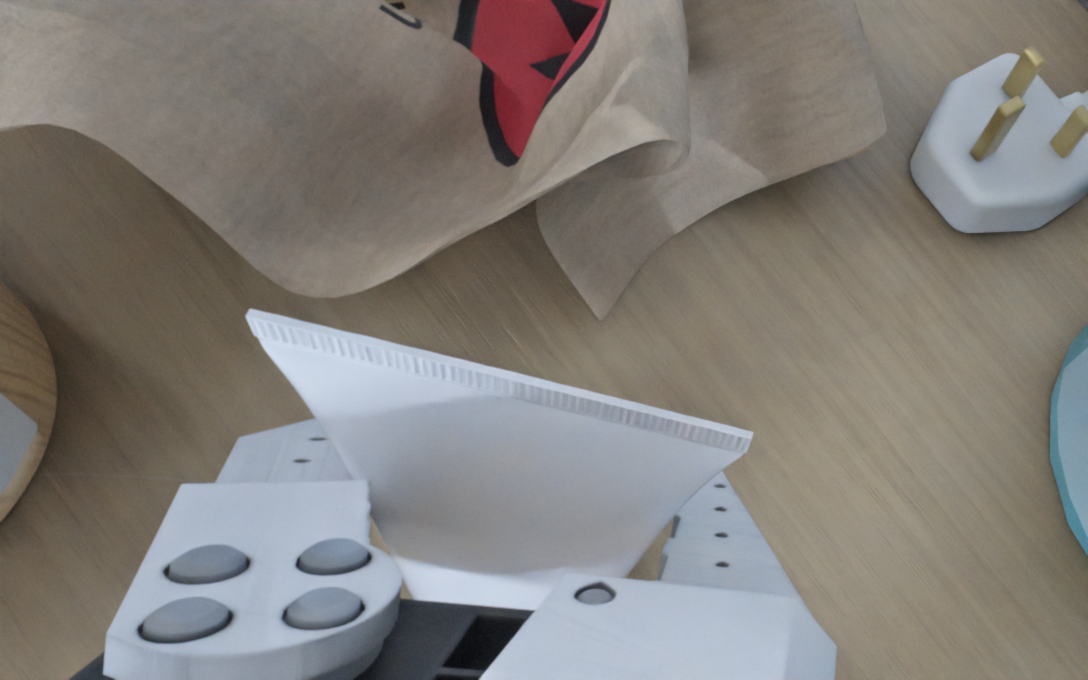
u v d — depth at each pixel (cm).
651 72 21.4
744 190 27.9
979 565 26.7
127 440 21.3
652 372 25.6
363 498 12.6
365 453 13.6
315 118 21.4
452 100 24.6
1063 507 27.7
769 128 27.2
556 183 20.0
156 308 22.4
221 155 19.1
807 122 27.0
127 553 20.6
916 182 30.5
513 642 11.1
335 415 13.0
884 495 26.5
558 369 24.8
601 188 25.4
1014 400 29.1
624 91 21.1
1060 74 35.0
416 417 13.0
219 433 21.9
